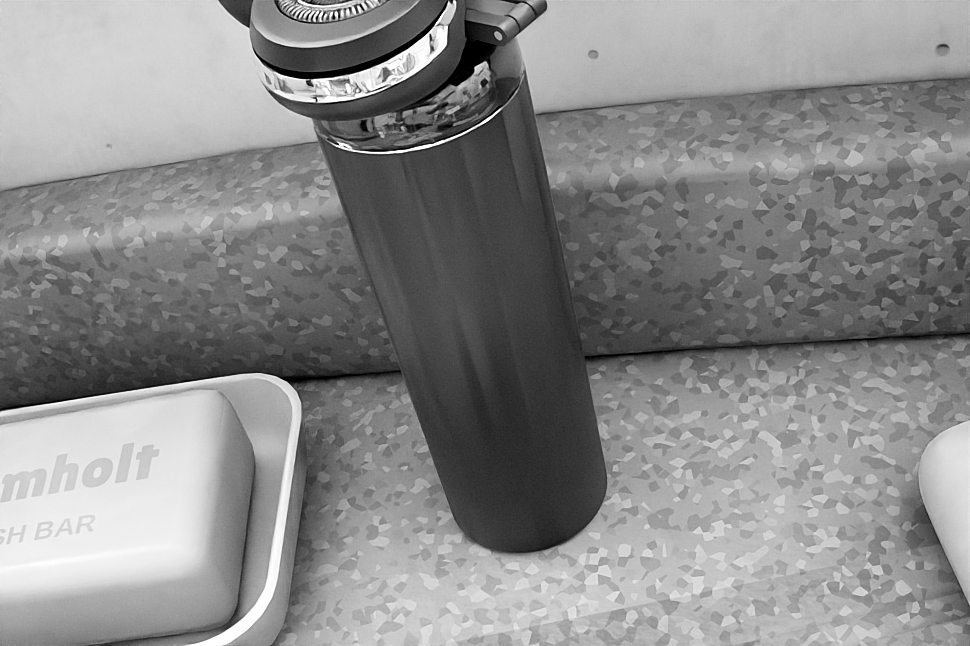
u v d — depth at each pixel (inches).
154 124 13.14
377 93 7.70
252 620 11.55
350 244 12.68
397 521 12.97
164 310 13.65
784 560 11.71
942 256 11.90
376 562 12.73
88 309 13.75
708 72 11.97
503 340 10.26
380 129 8.70
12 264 13.31
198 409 12.58
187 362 14.26
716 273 12.44
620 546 12.20
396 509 13.07
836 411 12.56
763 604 11.49
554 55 12.03
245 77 12.58
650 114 12.06
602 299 12.89
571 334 10.84
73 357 14.37
